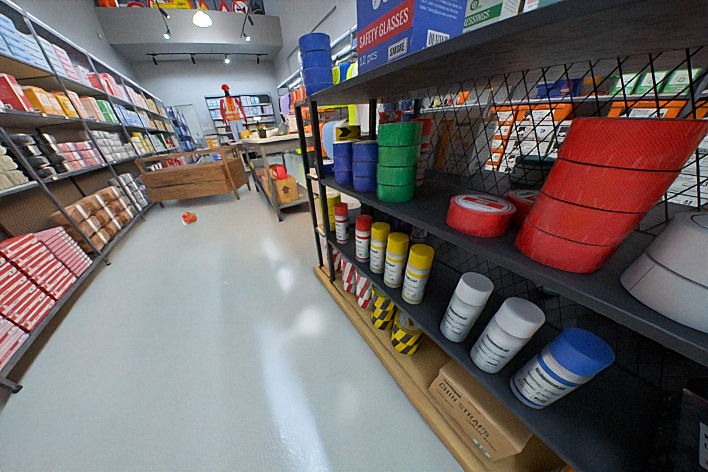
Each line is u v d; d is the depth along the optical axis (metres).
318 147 0.736
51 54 1.606
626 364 0.368
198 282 1.342
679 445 0.236
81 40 2.934
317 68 0.662
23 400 0.709
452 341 0.479
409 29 0.311
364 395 0.703
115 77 3.251
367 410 0.662
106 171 2.692
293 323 1.000
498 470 0.456
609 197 0.193
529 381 0.333
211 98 6.539
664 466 0.232
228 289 1.258
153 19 4.232
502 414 0.440
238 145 3.917
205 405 0.704
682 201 1.001
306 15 4.270
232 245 1.757
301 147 0.862
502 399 0.366
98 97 2.567
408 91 0.612
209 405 0.704
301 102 0.713
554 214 0.241
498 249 0.305
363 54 0.415
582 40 0.209
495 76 0.432
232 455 0.579
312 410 0.675
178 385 0.770
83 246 1.518
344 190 0.654
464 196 0.389
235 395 0.731
